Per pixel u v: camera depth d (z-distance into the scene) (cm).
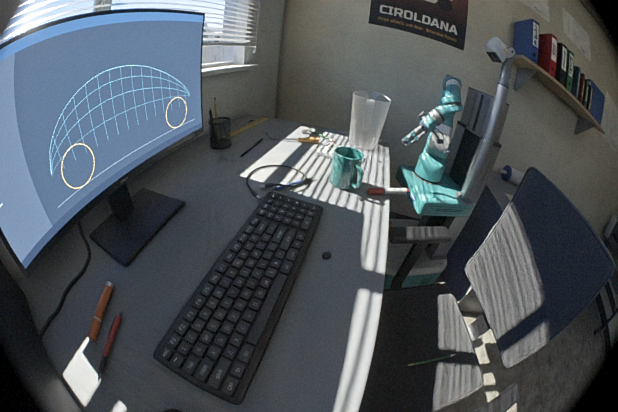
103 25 17.4
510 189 99.9
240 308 29.1
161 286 31.2
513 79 84.8
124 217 41.0
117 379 14.9
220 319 27.0
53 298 18.8
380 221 52.5
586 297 13.2
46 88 12.2
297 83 137.9
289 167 68.8
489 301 47.1
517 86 83.9
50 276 21.9
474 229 104.5
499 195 90.5
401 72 114.1
